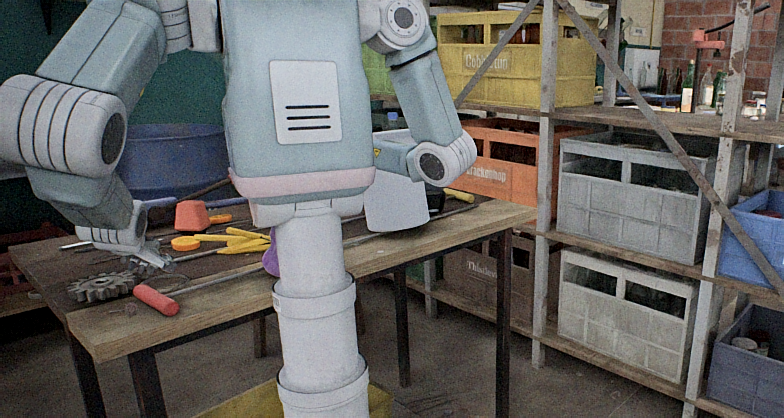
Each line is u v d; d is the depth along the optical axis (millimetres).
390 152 936
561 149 1863
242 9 616
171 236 1175
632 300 2063
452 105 861
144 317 816
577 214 1886
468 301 2349
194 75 2868
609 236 1823
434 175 884
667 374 1807
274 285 804
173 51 647
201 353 2136
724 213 1506
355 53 697
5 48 2291
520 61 1909
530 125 2357
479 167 2131
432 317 2473
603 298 1909
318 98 681
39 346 2150
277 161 673
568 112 1816
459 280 2376
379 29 750
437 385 1983
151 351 838
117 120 509
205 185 2394
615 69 1618
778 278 1451
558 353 2226
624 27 6165
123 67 528
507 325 1570
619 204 1771
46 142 465
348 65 694
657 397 1950
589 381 2037
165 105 2792
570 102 2037
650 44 6704
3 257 2046
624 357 1906
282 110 661
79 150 474
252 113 646
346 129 711
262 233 1213
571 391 1972
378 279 2902
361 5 728
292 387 800
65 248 1087
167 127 2664
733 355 1630
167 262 699
